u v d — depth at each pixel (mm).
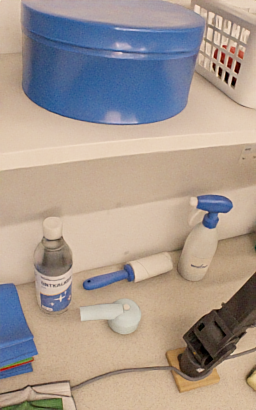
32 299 784
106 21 294
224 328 602
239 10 366
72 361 690
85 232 782
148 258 855
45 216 708
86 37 292
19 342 637
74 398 634
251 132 385
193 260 832
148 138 339
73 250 807
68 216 732
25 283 814
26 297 786
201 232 796
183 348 725
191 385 665
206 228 791
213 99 433
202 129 367
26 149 299
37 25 307
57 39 301
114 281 821
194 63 363
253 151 811
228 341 600
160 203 812
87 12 316
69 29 292
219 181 839
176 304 826
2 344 623
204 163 779
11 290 732
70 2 345
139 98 335
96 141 322
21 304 770
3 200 643
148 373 691
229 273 917
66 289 713
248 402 664
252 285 588
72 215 734
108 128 342
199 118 386
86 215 749
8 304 708
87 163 661
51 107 350
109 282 814
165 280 875
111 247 850
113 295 823
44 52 319
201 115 393
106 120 345
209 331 621
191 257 831
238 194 902
